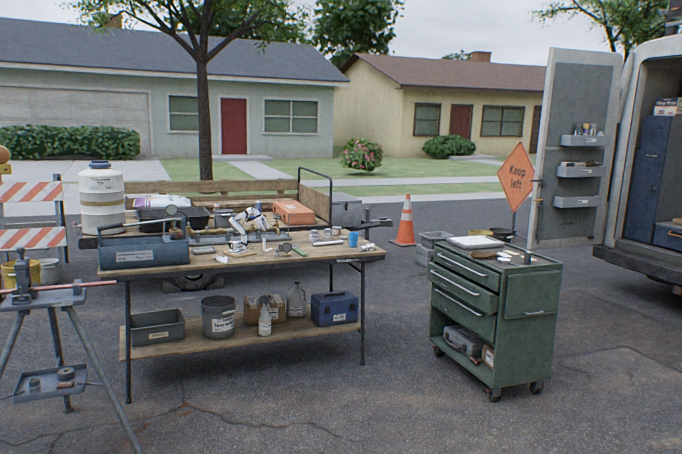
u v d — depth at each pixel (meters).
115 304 4.927
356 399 3.418
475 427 3.160
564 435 3.117
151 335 3.489
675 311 5.202
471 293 3.318
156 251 3.173
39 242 5.543
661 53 5.072
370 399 3.423
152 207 5.683
